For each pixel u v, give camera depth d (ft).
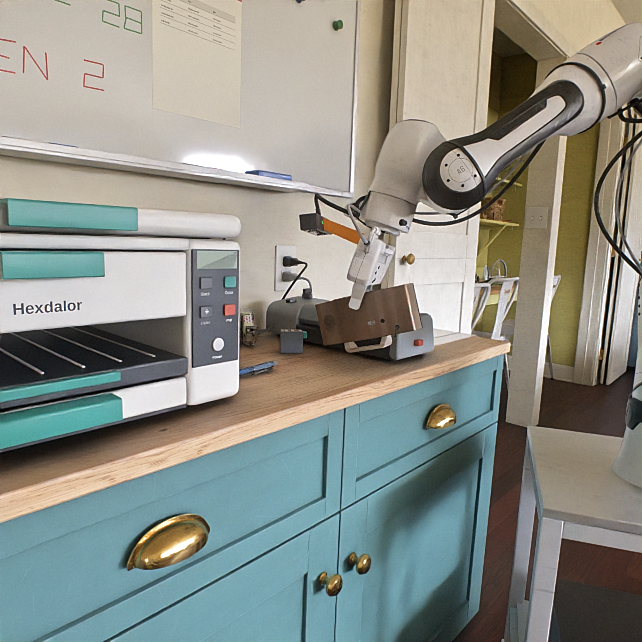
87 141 2.926
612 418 10.181
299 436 2.285
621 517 2.387
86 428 1.763
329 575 2.594
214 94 3.515
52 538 1.509
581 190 12.442
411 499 3.139
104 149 3.005
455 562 3.841
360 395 2.537
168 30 3.201
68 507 1.535
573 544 5.723
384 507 2.912
